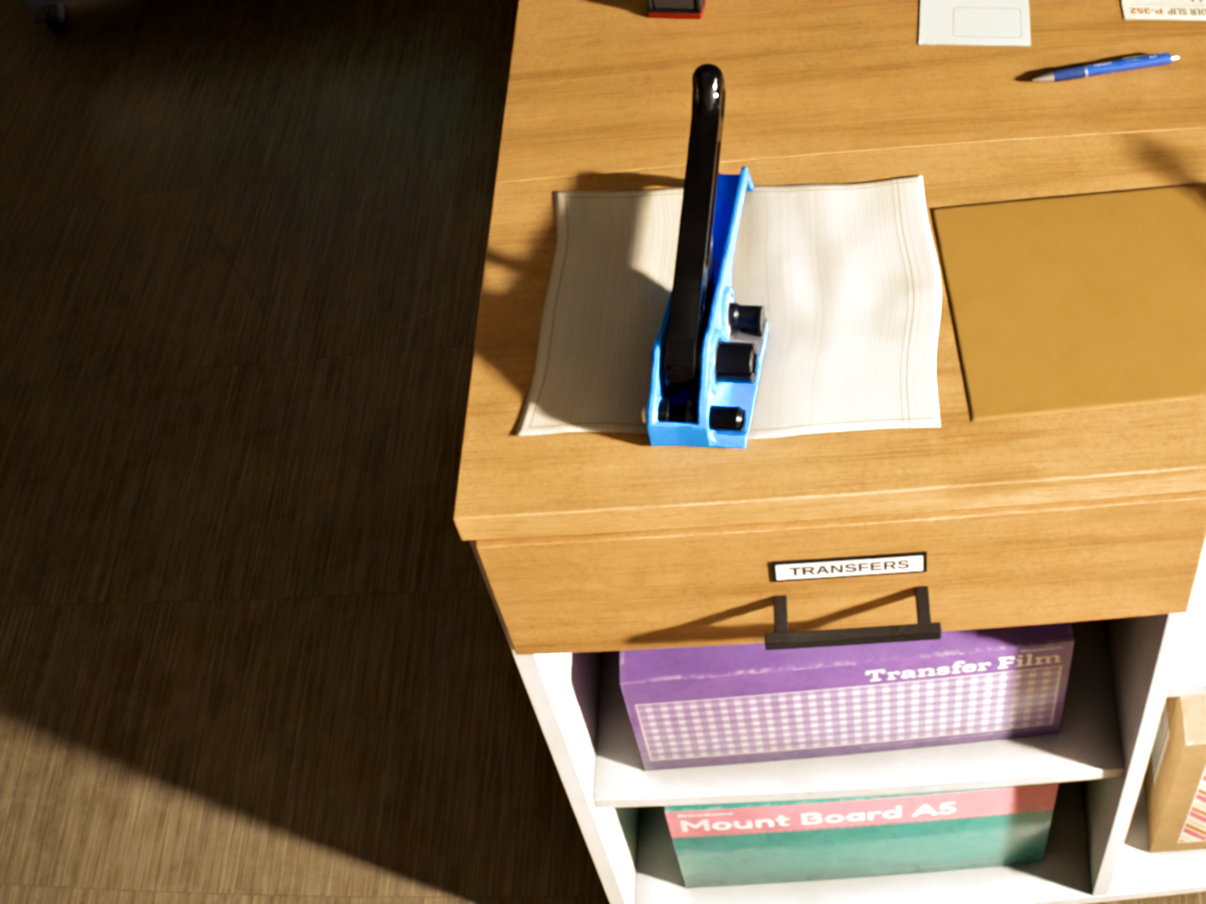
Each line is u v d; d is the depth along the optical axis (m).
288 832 1.997
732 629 1.203
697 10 1.446
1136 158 1.228
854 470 1.085
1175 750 1.499
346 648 2.169
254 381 2.538
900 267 1.198
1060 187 1.223
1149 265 1.152
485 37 3.026
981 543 1.099
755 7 1.446
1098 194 1.210
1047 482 1.049
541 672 1.309
